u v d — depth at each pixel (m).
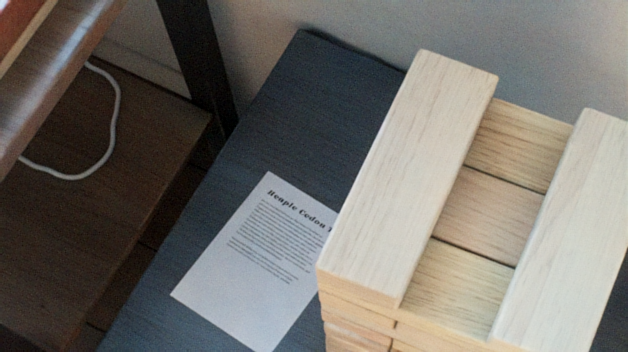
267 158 1.146
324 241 1.111
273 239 1.112
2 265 1.303
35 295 1.288
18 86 0.818
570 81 1.037
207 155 1.631
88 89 1.389
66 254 1.307
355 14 1.128
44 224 1.322
